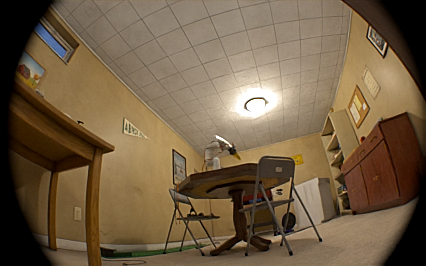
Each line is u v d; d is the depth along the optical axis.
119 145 2.148
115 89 2.254
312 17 1.754
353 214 2.092
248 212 4.269
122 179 2.045
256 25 1.903
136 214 2.085
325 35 1.981
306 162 4.324
